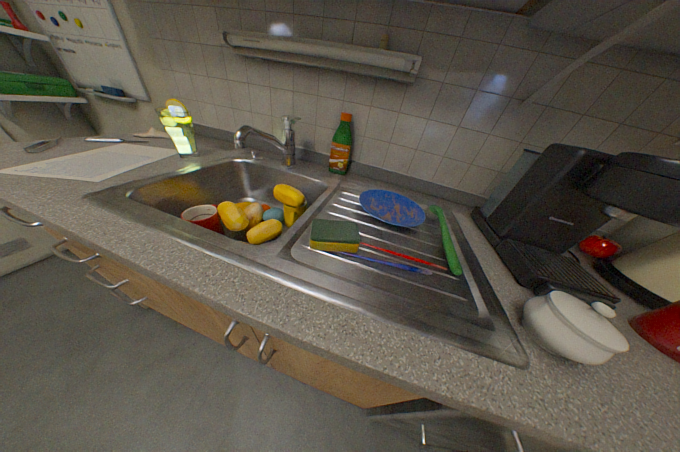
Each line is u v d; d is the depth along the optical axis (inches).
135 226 10.62
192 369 28.53
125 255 8.86
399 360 7.27
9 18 26.78
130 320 32.31
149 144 22.69
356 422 26.97
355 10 16.62
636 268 13.71
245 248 10.80
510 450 12.50
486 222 18.28
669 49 12.09
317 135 25.23
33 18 27.29
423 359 7.45
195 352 30.51
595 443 5.87
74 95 32.12
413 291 10.67
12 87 26.07
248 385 28.34
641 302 13.05
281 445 23.66
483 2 13.75
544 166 13.01
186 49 23.18
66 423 21.27
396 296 10.05
